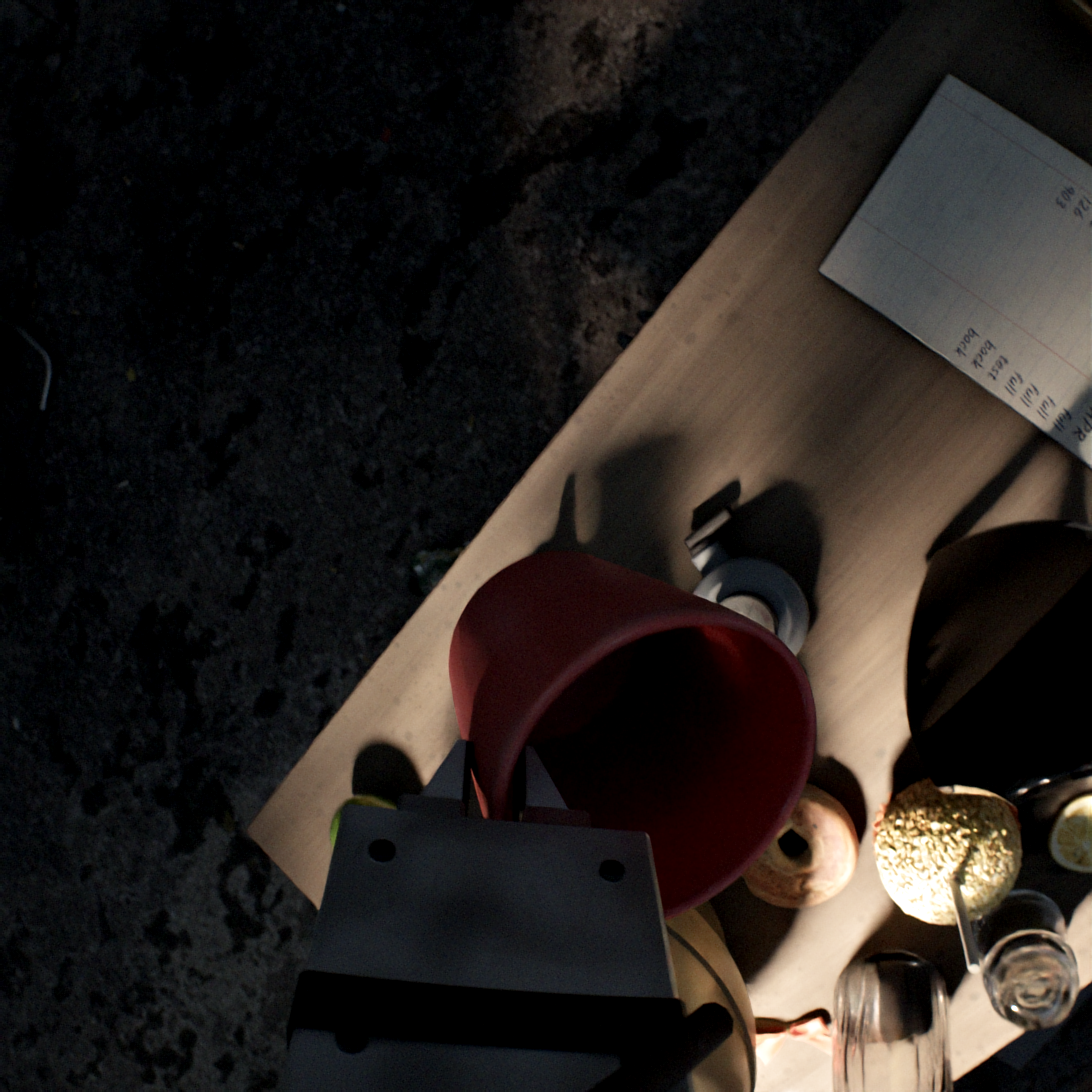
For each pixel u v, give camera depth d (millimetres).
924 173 492
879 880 563
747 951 601
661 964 174
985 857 457
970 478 515
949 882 459
